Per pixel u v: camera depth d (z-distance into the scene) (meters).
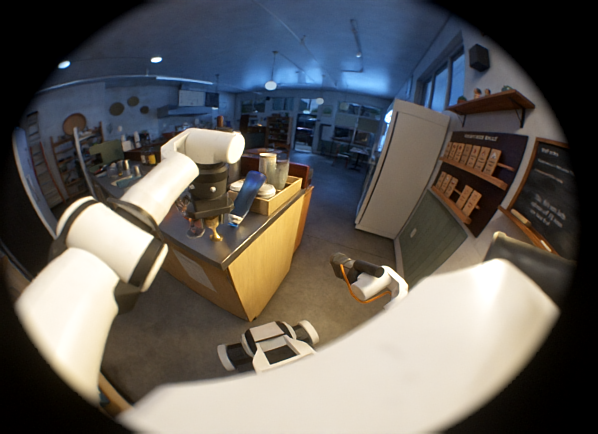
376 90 3.920
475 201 0.580
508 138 0.278
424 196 1.396
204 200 0.342
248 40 1.547
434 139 1.088
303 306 1.130
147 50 0.977
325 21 0.860
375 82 3.196
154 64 1.673
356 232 2.043
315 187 3.277
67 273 0.050
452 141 0.887
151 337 0.676
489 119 0.387
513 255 0.067
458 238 0.713
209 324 0.901
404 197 1.577
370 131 5.901
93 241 0.090
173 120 4.824
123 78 1.685
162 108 3.841
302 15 0.758
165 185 0.186
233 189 0.641
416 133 1.147
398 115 1.123
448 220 0.881
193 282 0.819
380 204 1.753
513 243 0.073
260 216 0.619
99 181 0.902
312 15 0.739
